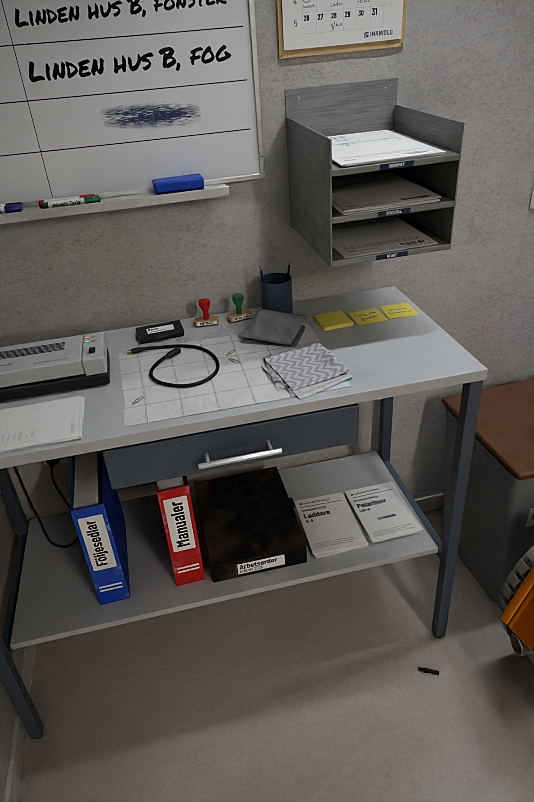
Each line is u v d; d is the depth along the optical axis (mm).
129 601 1516
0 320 1499
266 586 1525
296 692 1644
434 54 1397
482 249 1688
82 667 1755
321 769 1476
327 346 1388
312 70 1359
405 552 1586
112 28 1229
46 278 1470
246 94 1344
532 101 1503
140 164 1371
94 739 1577
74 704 1662
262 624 1832
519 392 1817
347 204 1250
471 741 1507
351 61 1366
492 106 1488
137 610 1491
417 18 1351
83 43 1231
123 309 1553
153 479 1218
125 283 1518
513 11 1387
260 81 1347
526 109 1510
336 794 1428
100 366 1279
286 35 1303
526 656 1687
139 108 1313
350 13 1308
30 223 1397
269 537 1578
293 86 1367
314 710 1599
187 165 1394
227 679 1690
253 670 1707
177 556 1489
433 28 1369
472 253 1688
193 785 1466
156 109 1321
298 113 1395
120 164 1362
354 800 1415
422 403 1932
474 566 1901
